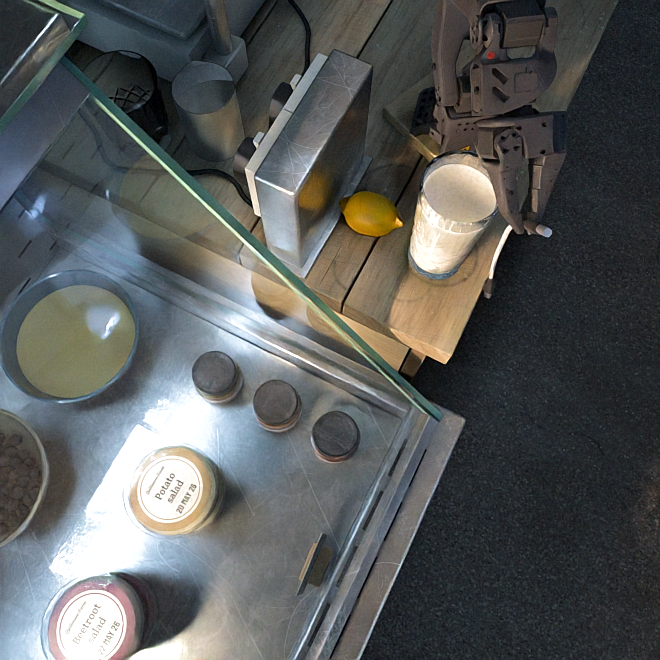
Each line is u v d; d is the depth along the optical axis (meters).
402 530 0.742
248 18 0.791
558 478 1.521
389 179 0.744
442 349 0.681
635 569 1.459
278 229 0.634
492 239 0.721
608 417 1.568
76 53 0.796
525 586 1.446
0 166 0.386
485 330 1.635
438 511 1.495
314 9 0.821
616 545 1.475
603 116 1.840
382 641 1.408
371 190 0.739
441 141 0.705
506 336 1.630
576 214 1.741
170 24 0.689
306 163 0.561
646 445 1.547
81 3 0.722
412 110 0.753
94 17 0.726
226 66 0.724
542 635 1.415
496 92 0.494
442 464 0.766
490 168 0.524
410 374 0.816
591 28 0.815
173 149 0.754
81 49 0.798
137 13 0.695
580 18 0.820
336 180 0.664
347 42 0.805
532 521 1.490
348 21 0.815
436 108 0.691
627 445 1.547
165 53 0.722
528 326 1.639
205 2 0.657
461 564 1.459
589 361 1.612
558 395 1.584
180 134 0.761
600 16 0.821
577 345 1.624
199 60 0.728
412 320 0.690
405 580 1.447
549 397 1.582
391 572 0.728
